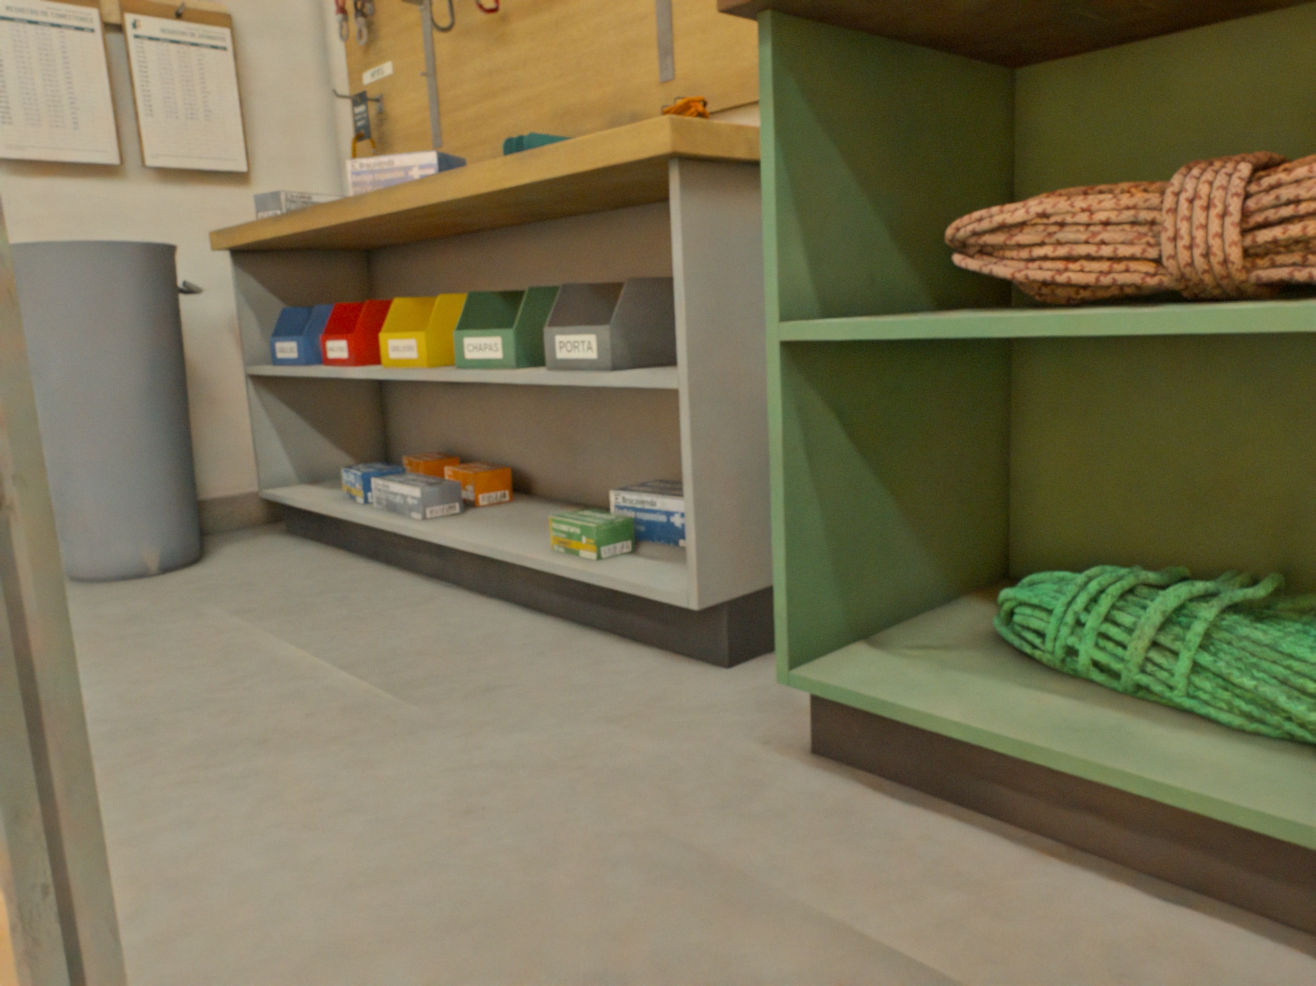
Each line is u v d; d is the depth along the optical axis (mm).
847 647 1013
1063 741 779
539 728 1113
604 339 1306
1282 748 750
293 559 1986
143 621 1610
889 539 1052
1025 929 721
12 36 1913
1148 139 1043
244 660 1394
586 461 1823
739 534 1252
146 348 1844
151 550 1893
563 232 1768
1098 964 680
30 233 1989
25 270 1751
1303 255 721
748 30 1419
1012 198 1156
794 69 879
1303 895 699
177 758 1084
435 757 1053
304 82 2328
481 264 1969
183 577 1886
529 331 1488
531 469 1954
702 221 1156
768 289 900
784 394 913
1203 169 766
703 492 1200
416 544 1812
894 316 908
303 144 2340
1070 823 820
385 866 847
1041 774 832
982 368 1148
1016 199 1156
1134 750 758
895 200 1001
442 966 713
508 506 1858
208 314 2232
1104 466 1130
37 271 1748
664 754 1032
